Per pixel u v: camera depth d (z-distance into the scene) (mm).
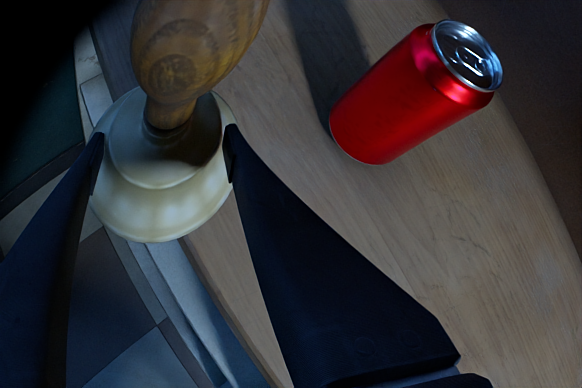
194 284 526
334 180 273
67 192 77
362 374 80
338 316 87
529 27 316
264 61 238
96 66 371
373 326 89
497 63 205
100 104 409
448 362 96
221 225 225
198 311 529
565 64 322
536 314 402
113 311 773
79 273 714
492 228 369
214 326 543
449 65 178
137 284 814
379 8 303
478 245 356
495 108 390
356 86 228
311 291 89
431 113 210
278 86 246
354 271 100
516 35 332
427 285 319
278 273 91
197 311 528
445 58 176
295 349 83
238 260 231
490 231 367
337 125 252
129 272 801
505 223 381
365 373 81
